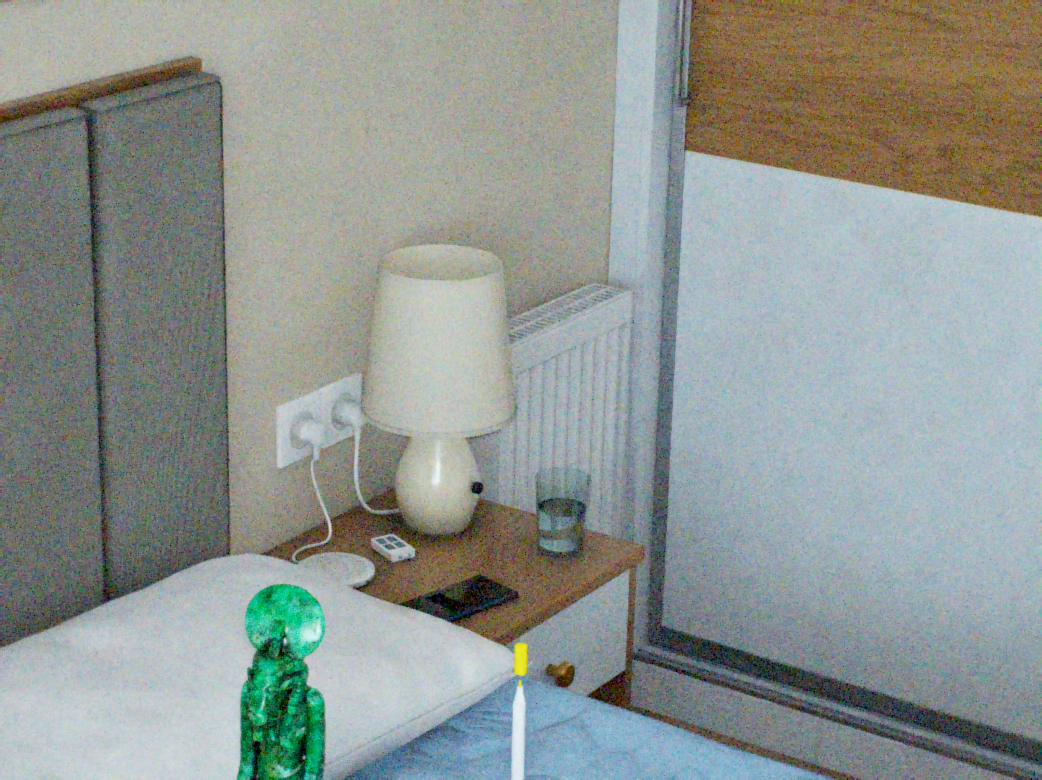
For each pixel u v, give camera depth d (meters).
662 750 2.643
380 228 3.288
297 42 3.061
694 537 3.911
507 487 3.502
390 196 3.291
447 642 2.652
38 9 2.681
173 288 2.859
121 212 2.763
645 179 3.716
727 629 3.923
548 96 3.559
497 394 3.176
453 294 3.110
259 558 2.802
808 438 3.742
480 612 3.047
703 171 3.719
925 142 3.500
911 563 3.700
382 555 3.200
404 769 2.554
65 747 2.379
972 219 3.492
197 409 2.941
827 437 3.723
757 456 3.803
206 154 2.862
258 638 2.220
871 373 3.651
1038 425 3.520
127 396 2.835
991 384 3.545
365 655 2.573
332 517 3.337
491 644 2.685
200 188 2.865
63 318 2.718
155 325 2.847
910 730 3.773
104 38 2.776
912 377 3.614
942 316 3.560
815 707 3.833
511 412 3.214
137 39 2.821
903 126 3.513
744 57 3.627
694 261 3.772
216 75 2.857
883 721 3.798
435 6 3.284
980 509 3.609
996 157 3.446
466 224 3.454
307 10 3.064
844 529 3.750
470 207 3.454
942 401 3.597
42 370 2.706
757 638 3.895
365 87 3.195
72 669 2.498
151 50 2.844
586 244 3.733
